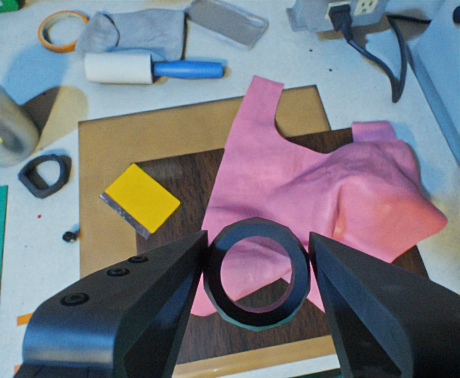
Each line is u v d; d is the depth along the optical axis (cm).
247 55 61.8
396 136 54.9
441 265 47.0
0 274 47.4
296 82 59.3
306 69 60.4
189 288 12.1
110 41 62.7
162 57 62.0
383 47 62.0
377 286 8.5
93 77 56.0
